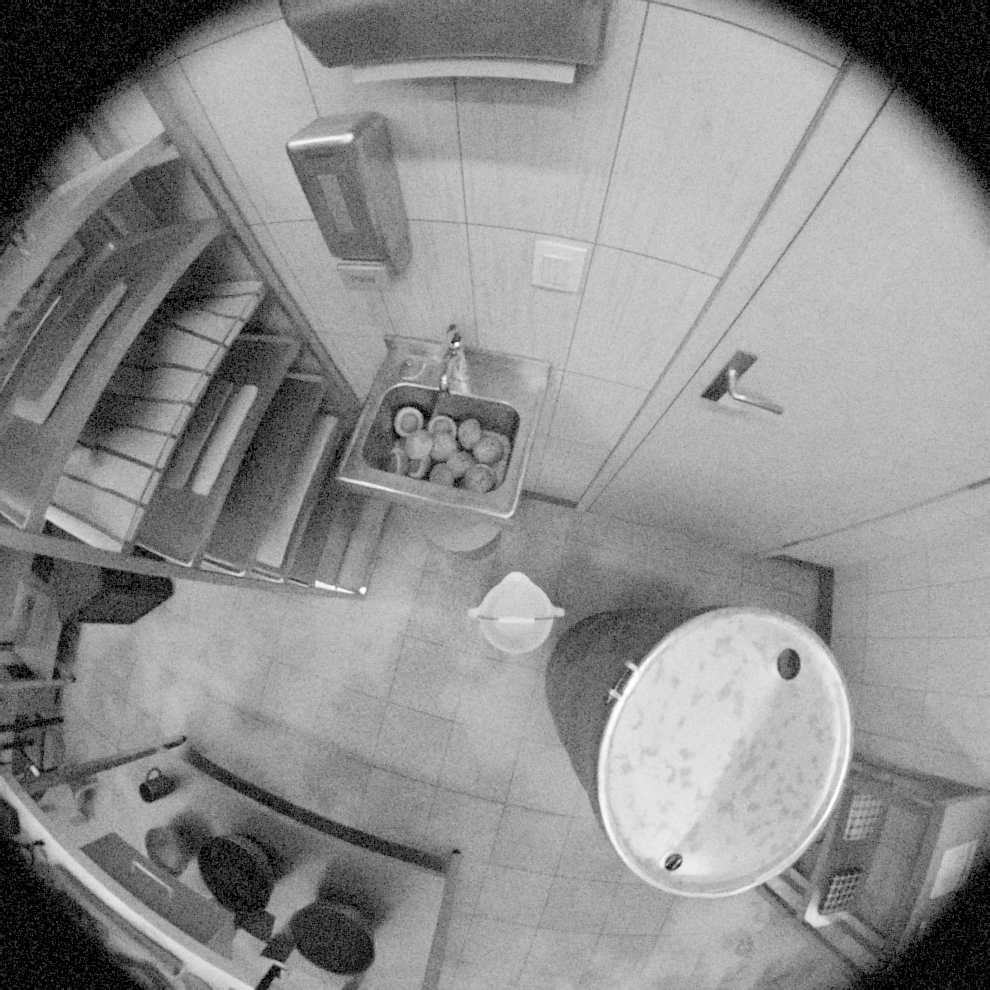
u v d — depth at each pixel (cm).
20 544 24.9
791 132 21.2
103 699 128.0
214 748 126.4
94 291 36.9
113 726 124.6
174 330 48.5
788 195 27.0
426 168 36.6
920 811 49.6
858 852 69.2
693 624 61.6
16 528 24.6
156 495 64.3
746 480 94.0
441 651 141.4
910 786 67.2
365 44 16.8
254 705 133.0
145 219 42.8
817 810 52.4
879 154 18.3
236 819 102.1
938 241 22.1
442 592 147.9
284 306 63.0
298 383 90.8
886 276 30.2
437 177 37.7
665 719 59.4
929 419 46.8
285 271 57.8
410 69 20.5
